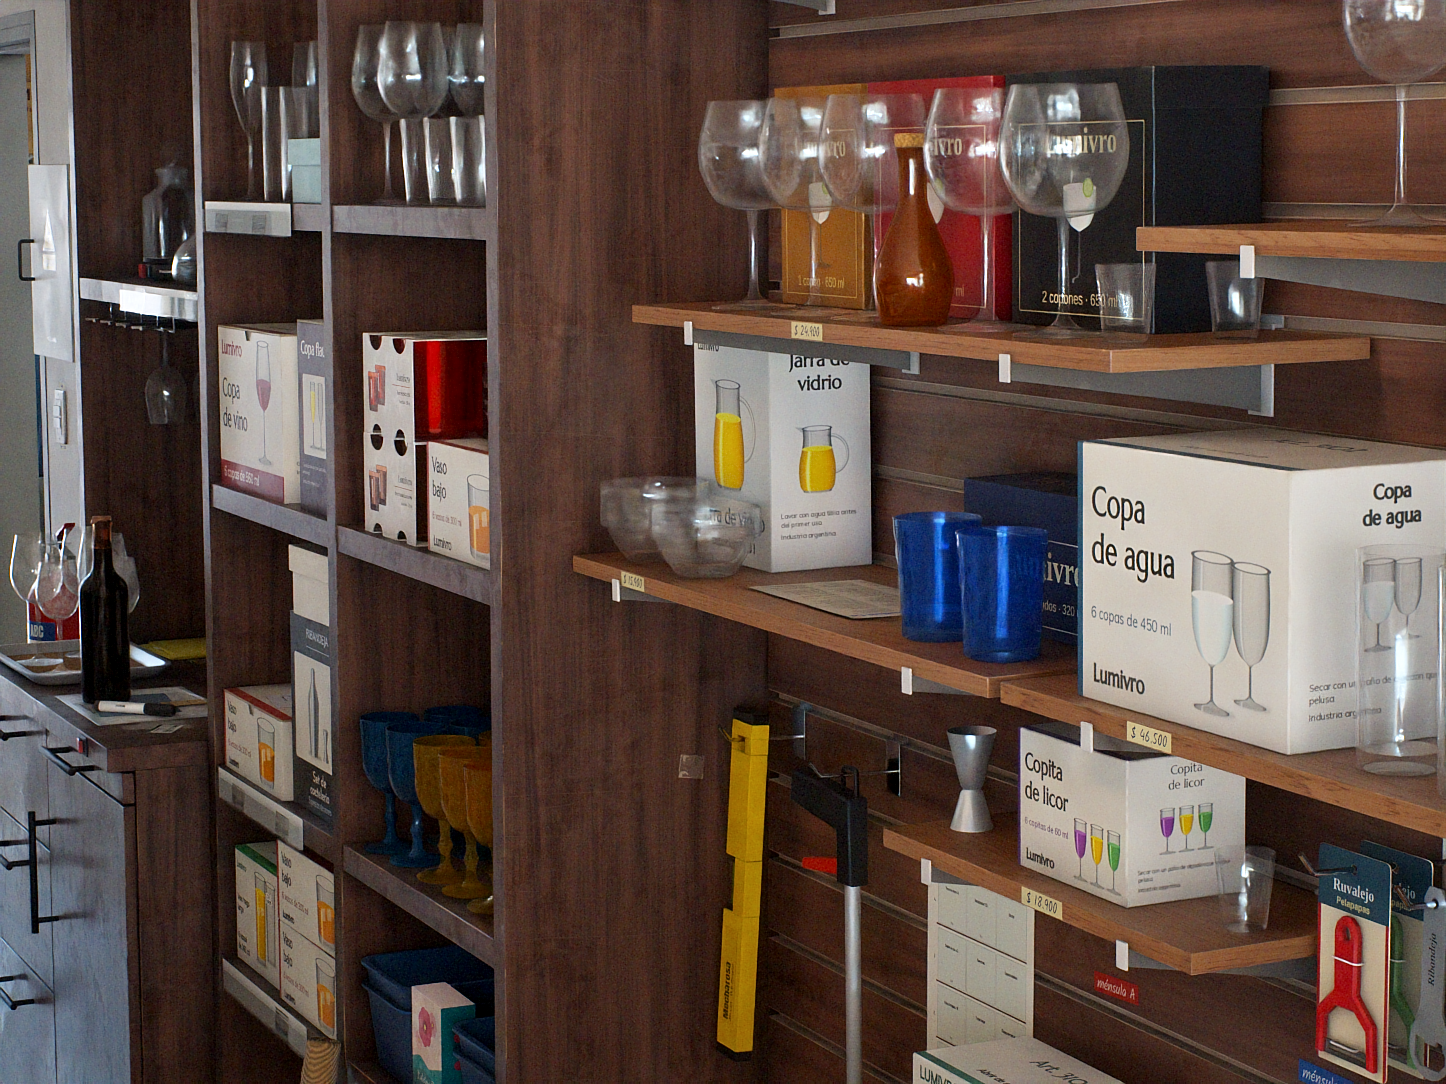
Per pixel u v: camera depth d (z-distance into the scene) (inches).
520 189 126.48
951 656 101.20
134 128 202.82
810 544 122.67
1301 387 97.26
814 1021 132.00
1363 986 89.62
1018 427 113.45
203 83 166.14
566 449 128.78
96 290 198.08
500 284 126.56
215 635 170.04
